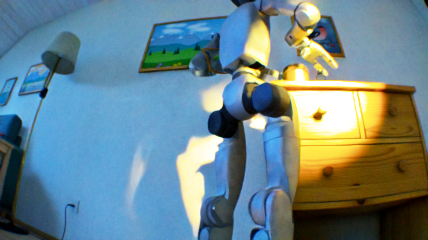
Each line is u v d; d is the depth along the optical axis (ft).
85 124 5.121
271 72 3.371
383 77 4.255
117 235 3.894
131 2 6.995
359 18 5.084
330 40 4.843
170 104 4.894
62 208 4.302
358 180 2.164
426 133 3.506
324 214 2.781
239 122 2.833
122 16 6.713
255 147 4.179
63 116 5.394
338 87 2.609
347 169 2.243
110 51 6.048
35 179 4.757
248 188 3.894
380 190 2.050
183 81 5.089
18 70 7.152
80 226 4.068
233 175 2.580
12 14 7.366
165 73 5.284
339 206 2.107
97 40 6.438
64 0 7.303
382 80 4.231
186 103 4.832
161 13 6.337
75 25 7.255
